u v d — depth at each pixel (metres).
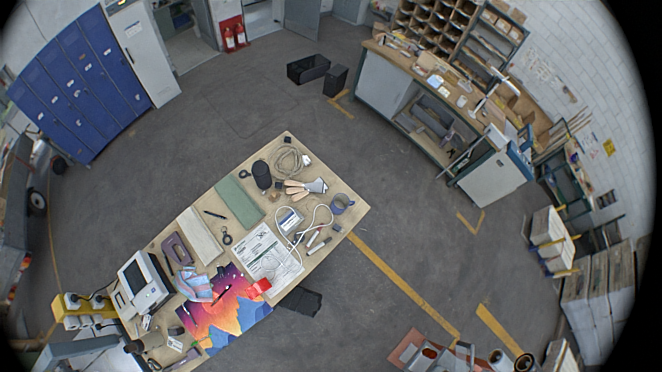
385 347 1.372
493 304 1.508
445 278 1.672
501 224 1.974
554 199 2.302
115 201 1.709
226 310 0.734
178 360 0.577
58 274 1.092
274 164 1.055
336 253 1.749
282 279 0.824
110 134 1.898
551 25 1.003
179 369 0.554
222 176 1.981
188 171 1.971
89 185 1.730
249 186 1.001
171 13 3.005
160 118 2.274
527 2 1.115
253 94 2.522
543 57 1.474
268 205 0.967
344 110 2.499
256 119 2.331
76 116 1.285
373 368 1.276
